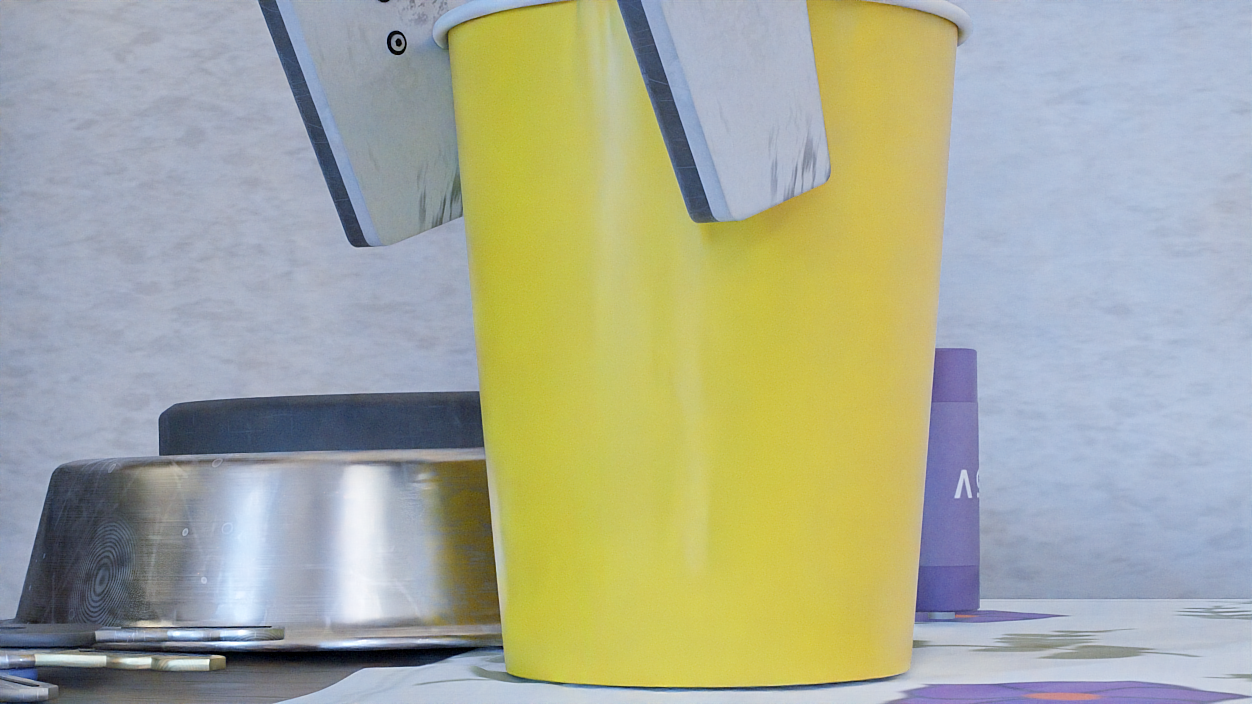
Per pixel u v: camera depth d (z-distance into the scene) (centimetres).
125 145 65.1
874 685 33.8
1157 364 58.8
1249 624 45.8
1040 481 59.4
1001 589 59.5
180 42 64.8
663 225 32.7
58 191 65.5
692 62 30.4
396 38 35.9
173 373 64.5
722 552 32.8
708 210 31.1
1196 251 58.7
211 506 41.3
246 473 41.2
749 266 32.7
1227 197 58.6
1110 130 59.3
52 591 43.2
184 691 35.1
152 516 41.8
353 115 35.4
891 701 31.9
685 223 32.7
